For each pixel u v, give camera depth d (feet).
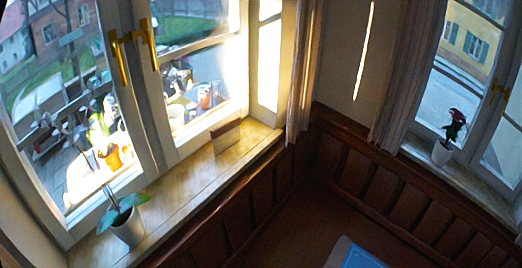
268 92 3.142
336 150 4.246
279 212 4.413
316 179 4.833
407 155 3.169
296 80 2.738
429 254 3.211
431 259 3.329
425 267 3.228
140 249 1.787
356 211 4.433
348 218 4.304
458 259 2.708
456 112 2.402
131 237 1.689
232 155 2.915
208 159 2.832
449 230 2.817
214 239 2.758
